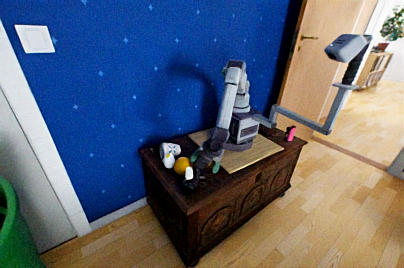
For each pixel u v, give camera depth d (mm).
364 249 1121
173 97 1111
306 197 1458
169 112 1140
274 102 1833
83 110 852
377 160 1926
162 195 978
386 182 1642
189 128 1296
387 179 1676
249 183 977
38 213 927
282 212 1329
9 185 438
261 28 1305
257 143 1149
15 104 695
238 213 1061
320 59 1615
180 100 1151
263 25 1305
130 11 800
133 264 1004
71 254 1036
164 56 973
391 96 3997
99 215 1151
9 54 633
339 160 1901
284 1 1329
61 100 786
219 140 580
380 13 2426
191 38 1021
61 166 885
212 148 630
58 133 831
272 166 1069
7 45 622
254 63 1416
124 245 1089
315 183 1597
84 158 947
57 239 1050
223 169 941
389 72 5386
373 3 2176
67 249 1058
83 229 1109
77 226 1075
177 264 1012
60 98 781
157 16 872
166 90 1064
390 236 1200
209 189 821
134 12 810
